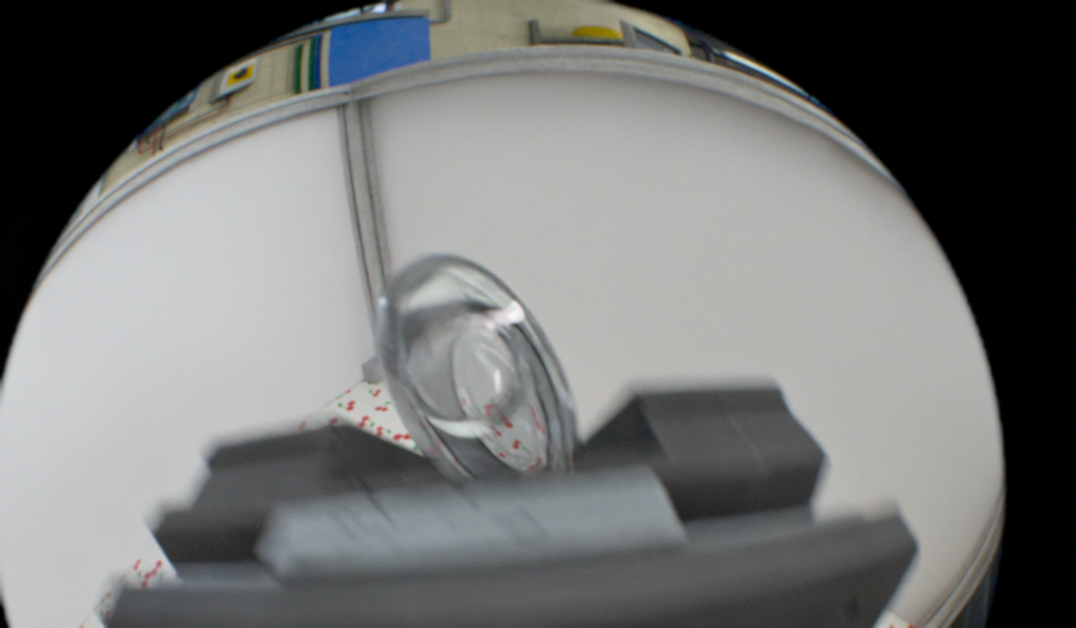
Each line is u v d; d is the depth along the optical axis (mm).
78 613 495
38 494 376
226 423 671
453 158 515
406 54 624
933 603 390
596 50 257
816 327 374
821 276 333
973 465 261
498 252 591
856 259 286
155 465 582
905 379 315
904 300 263
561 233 511
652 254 456
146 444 553
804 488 56
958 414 262
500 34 852
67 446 417
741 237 371
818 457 53
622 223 452
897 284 260
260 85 534
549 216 503
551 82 352
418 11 536
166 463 599
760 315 415
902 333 289
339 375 824
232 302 577
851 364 365
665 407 64
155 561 602
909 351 293
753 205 335
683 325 491
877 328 314
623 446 80
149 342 487
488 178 511
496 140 459
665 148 350
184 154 323
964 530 305
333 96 446
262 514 50
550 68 309
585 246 504
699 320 473
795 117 190
